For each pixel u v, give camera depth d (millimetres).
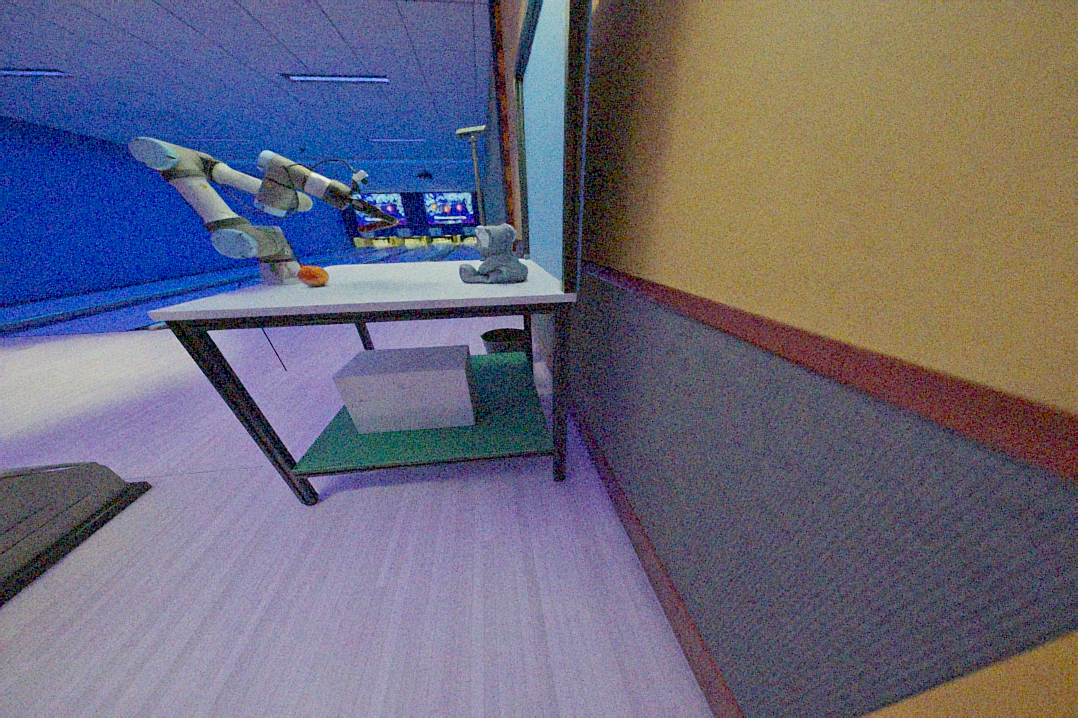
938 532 258
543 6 778
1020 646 222
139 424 1605
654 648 711
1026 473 211
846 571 335
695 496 596
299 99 4601
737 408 463
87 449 1426
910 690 290
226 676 683
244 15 2798
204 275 7376
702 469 564
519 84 1219
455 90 4433
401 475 1229
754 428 436
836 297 313
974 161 217
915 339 258
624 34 653
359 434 1166
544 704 632
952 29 220
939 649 266
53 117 5049
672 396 635
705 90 451
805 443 364
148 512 1093
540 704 632
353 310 729
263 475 1247
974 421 226
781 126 348
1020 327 206
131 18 2799
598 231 929
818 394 342
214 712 632
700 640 630
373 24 2965
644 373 744
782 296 371
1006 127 202
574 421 1515
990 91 207
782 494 403
